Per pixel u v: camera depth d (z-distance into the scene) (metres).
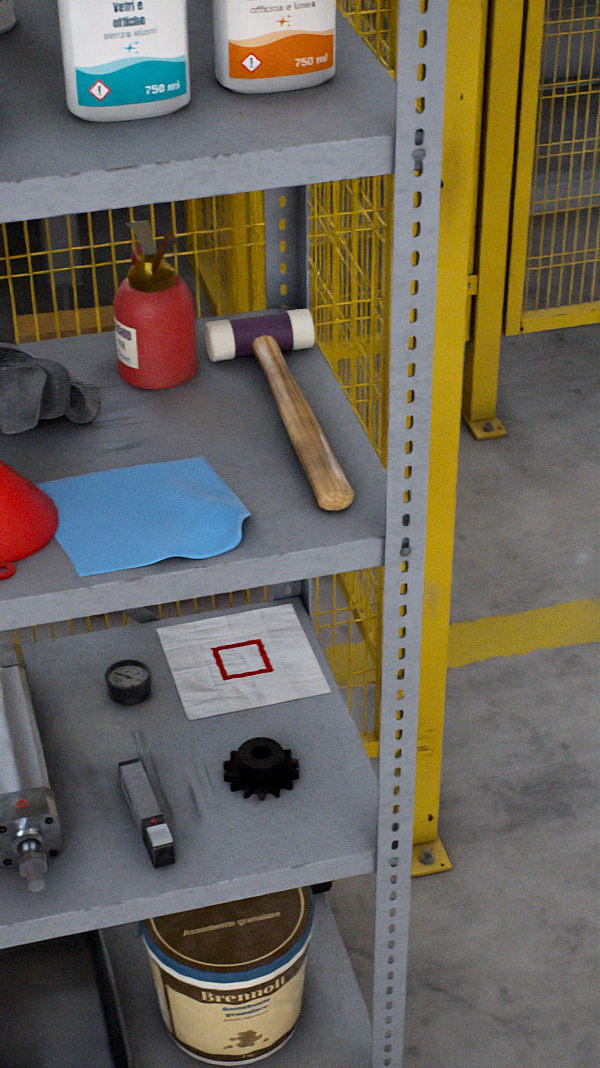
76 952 2.151
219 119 1.314
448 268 1.923
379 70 1.386
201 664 1.972
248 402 1.686
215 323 1.729
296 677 1.952
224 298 3.289
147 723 1.898
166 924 1.951
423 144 1.295
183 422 1.659
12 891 1.709
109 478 1.585
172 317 1.664
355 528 1.522
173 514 1.538
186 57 1.308
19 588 1.461
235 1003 1.933
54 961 2.141
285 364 1.698
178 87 1.311
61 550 1.502
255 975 1.904
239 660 1.977
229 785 1.822
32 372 1.609
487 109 2.954
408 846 1.749
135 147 1.277
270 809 1.793
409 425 2.052
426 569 2.171
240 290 3.031
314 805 1.797
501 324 3.251
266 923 1.951
